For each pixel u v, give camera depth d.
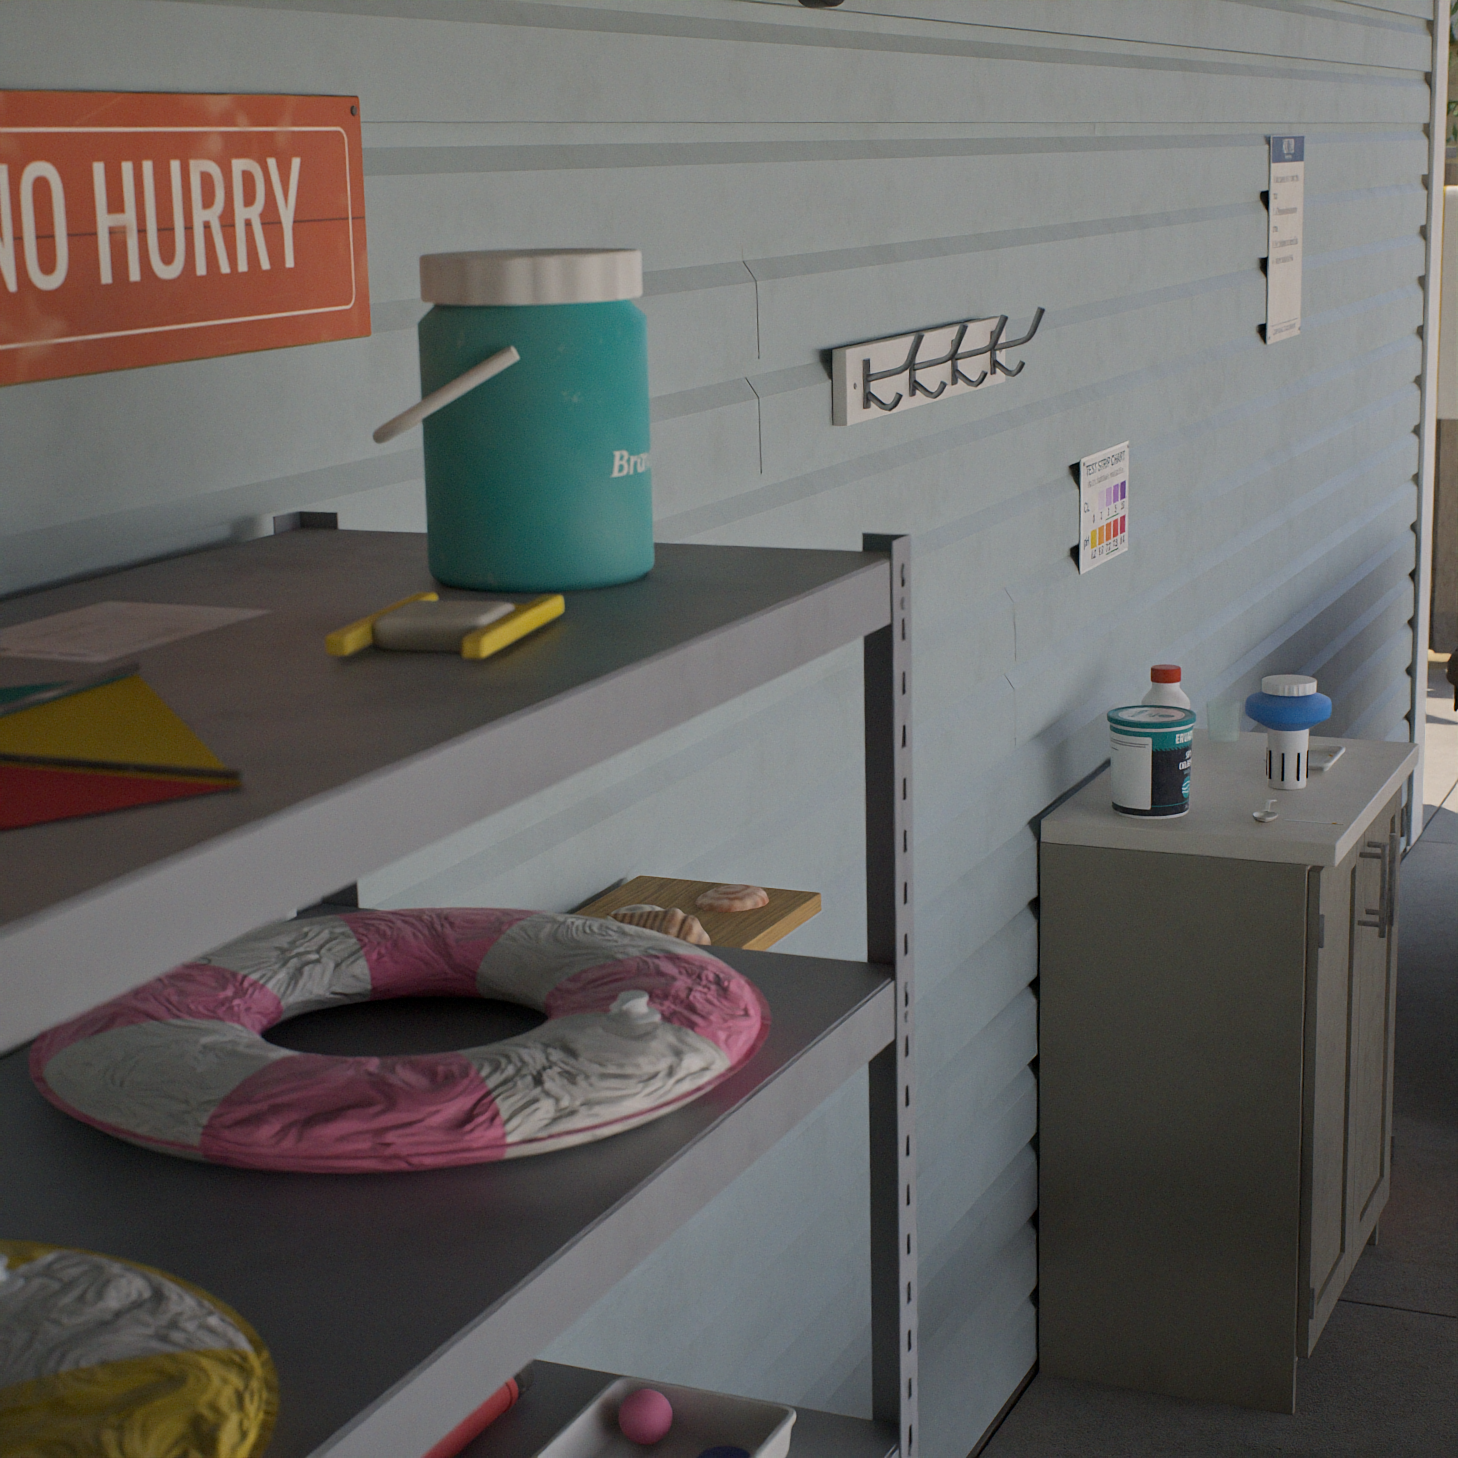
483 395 1.677
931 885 3.565
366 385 2.176
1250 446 5.134
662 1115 1.619
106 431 1.866
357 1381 1.276
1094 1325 4.124
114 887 1.038
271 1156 1.497
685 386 2.783
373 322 2.192
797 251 3.037
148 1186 1.525
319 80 2.083
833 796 3.222
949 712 3.626
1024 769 3.920
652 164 2.643
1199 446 4.765
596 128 2.558
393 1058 1.590
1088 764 4.232
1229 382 4.941
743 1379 3.089
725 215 2.808
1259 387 5.170
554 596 1.591
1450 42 10.382
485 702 1.366
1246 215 4.981
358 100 2.102
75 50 1.807
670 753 2.809
